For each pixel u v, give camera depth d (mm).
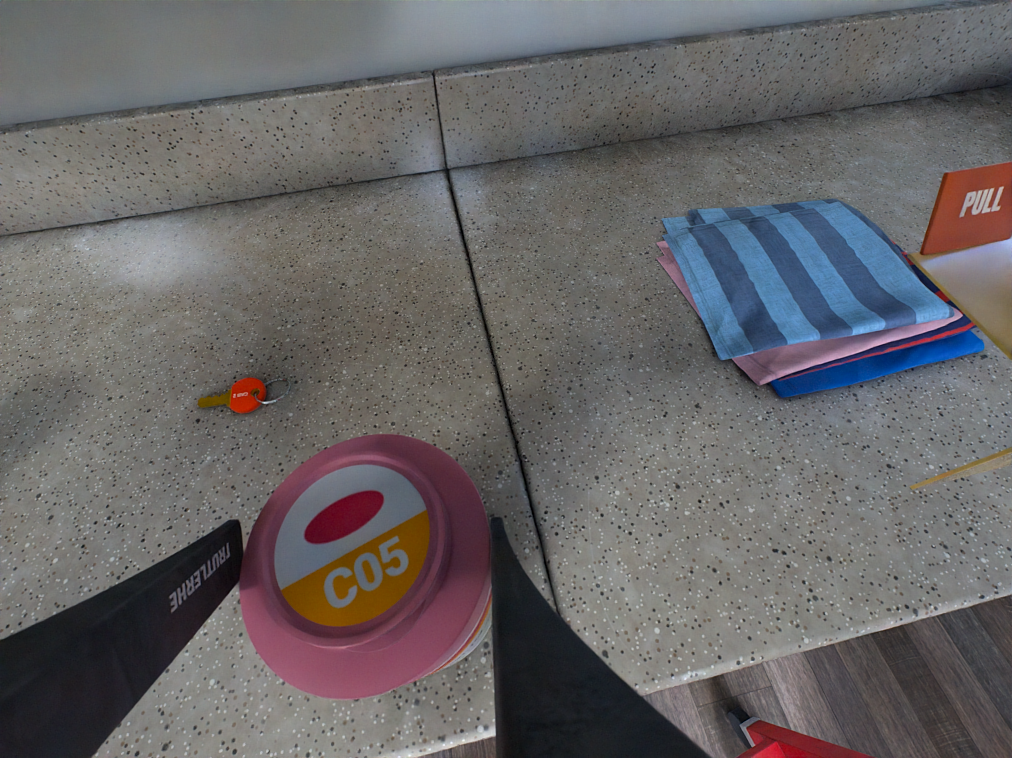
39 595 258
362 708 226
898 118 499
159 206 434
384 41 376
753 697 952
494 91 411
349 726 222
